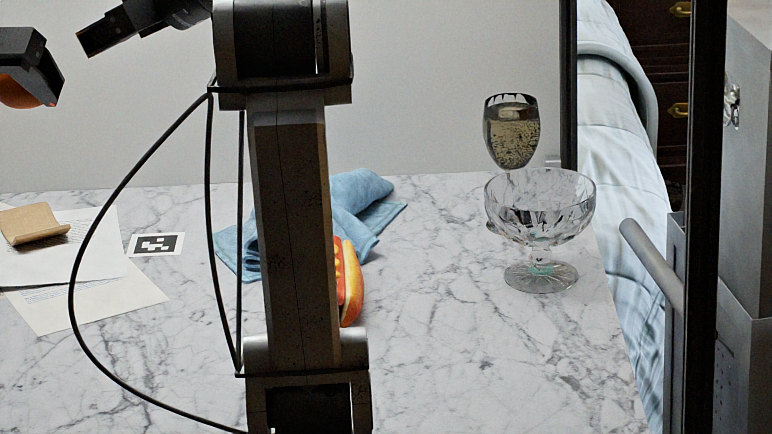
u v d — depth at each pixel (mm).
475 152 2091
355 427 1239
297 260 1176
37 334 1756
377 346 1698
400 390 1615
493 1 2012
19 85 1494
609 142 2959
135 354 1707
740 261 2079
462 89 2057
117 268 1892
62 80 1494
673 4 4107
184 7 1415
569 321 1727
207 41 2031
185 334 1742
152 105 2064
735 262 2098
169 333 1745
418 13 2018
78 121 2072
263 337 1236
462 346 1690
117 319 1780
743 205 2046
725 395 2169
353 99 2062
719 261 2159
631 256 2663
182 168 2098
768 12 2026
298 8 1138
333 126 2076
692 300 1151
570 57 2025
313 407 1237
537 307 1759
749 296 2060
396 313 1762
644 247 2237
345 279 1750
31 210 2021
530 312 1750
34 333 1760
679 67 4177
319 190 1148
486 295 1790
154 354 1705
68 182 2105
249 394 1232
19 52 1406
